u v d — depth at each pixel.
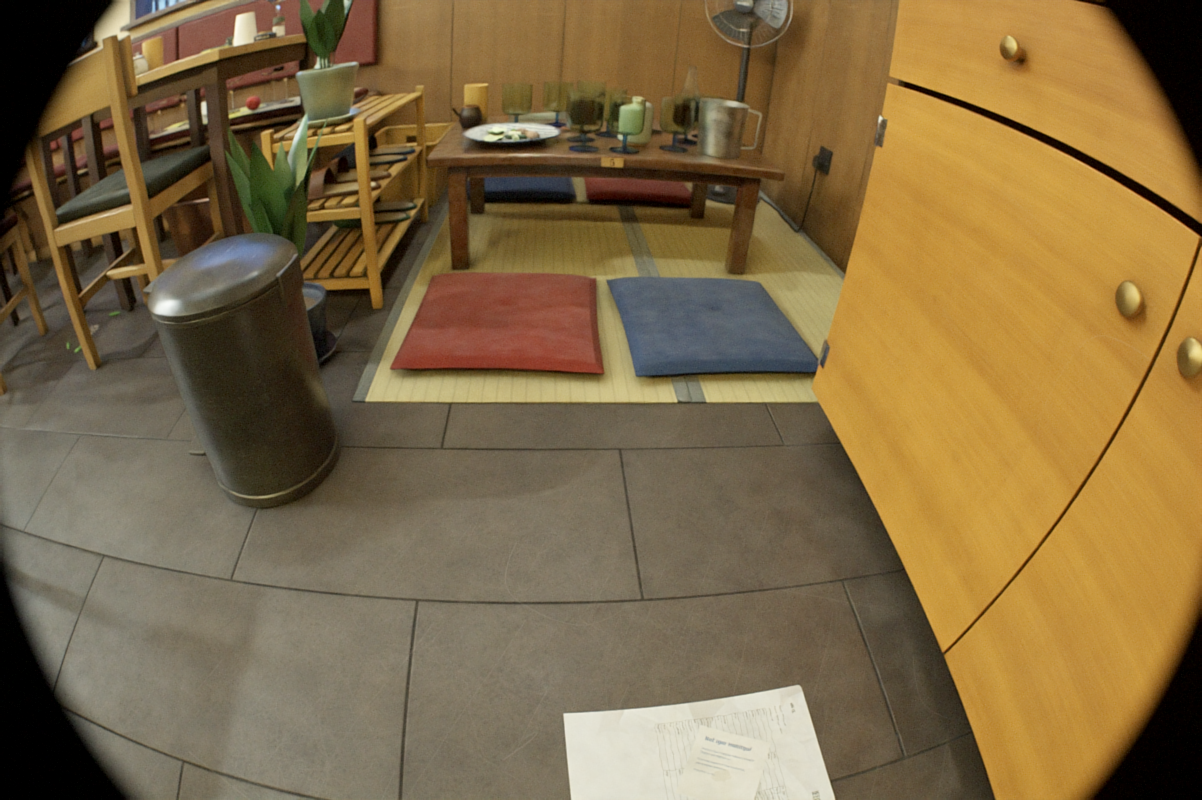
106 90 0.642
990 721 0.440
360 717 0.540
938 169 0.583
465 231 1.399
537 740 0.552
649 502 0.868
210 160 1.085
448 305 1.209
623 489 0.887
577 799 0.495
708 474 0.925
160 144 1.516
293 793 0.437
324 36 0.939
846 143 1.570
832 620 0.701
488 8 1.818
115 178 0.929
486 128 1.422
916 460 0.667
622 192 1.971
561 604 0.710
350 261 1.297
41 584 0.527
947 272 0.593
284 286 0.655
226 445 0.692
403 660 0.614
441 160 1.232
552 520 0.825
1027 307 0.457
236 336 0.614
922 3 0.528
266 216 0.860
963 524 0.558
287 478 0.771
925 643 0.660
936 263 0.614
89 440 0.816
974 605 0.517
